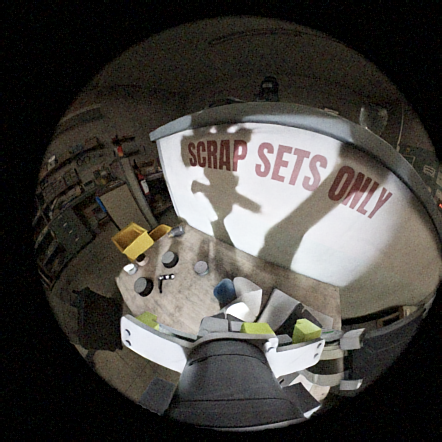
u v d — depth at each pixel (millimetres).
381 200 84
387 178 63
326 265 224
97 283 460
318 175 129
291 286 257
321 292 234
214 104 129
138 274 221
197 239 372
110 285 536
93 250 710
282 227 224
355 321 376
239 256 334
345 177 108
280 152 137
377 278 145
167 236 362
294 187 161
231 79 1017
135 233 594
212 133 159
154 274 237
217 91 1276
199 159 209
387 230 93
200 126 149
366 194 99
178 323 157
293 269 299
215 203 277
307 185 147
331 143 93
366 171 83
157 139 210
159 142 221
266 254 313
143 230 530
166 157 250
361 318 312
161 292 201
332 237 175
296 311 182
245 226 278
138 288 172
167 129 165
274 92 893
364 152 69
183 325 156
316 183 138
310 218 179
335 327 142
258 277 279
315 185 140
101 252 755
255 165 168
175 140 199
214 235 388
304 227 197
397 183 52
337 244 176
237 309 194
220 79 1013
